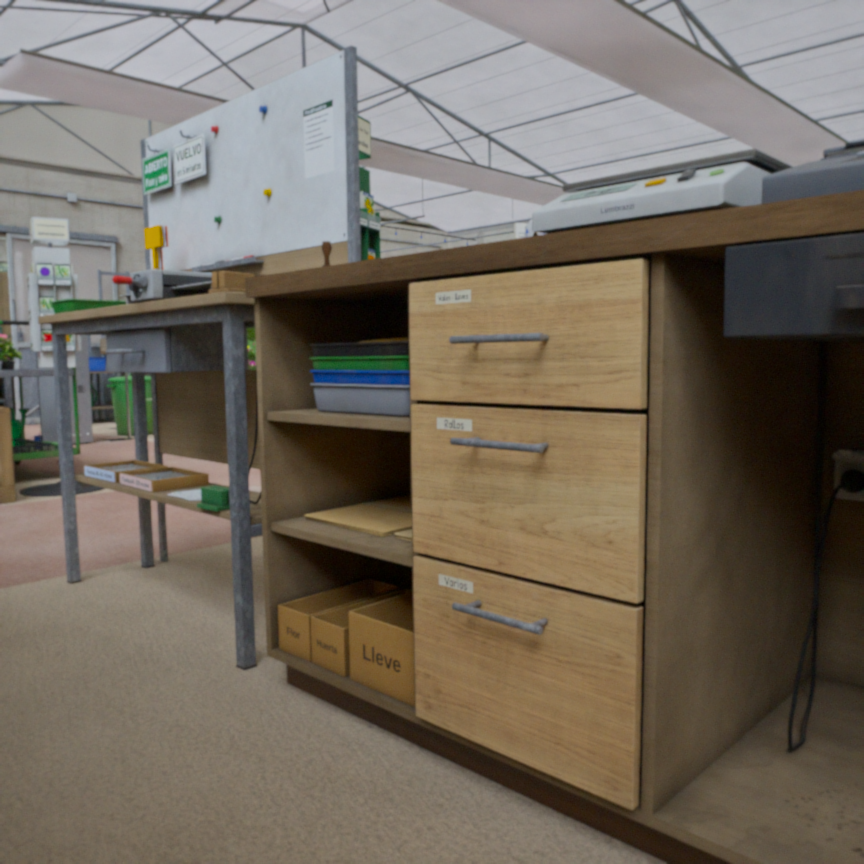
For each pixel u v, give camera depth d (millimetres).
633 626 1041
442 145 10284
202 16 6949
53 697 1689
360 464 1851
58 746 1472
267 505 1669
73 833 1196
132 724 1561
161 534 2820
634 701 1050
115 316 2143
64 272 4283
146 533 2737
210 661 1889
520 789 1295
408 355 1432
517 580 1181
